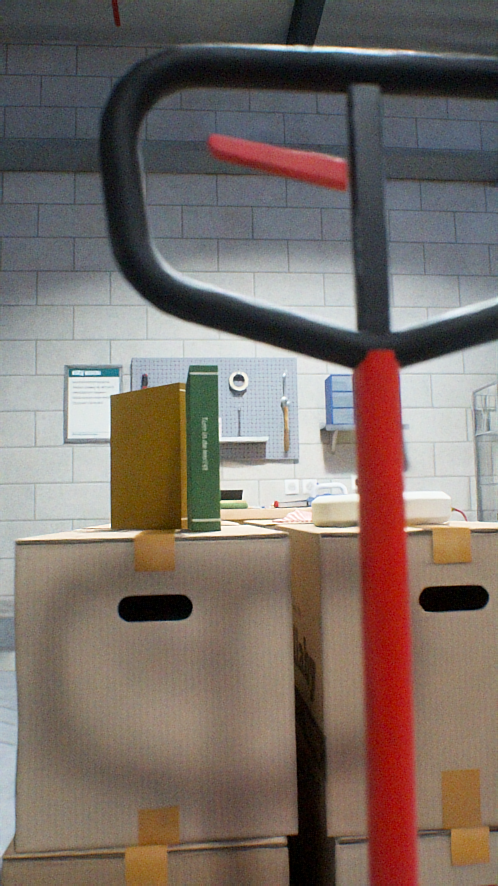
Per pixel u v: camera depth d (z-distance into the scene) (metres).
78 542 0.805
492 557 0.806
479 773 0.779
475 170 4.097
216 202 4.089
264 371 3.989
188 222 4.062
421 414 4.074
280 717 0.779
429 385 4.096
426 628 0.791
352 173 0.477
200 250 4.051
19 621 0.759
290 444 3.961
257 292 4.057
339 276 4.112
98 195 4.029
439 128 4.269
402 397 4.073
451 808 0.773
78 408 3.891
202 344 3.997
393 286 4.137
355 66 0.476
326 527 1.017
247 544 0.795
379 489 0.445
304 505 3.366
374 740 0.435
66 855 0.734
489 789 0.779
